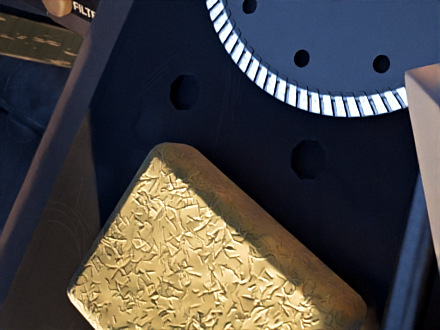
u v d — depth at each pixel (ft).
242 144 0.881
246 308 0.764
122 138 0.952
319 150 0.853
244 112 0.887
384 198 0.801
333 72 0.842
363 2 0.840
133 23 0.974
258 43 0.887
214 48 0.918
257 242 0.774
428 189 0.194
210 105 0.907
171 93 0.936
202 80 0.918
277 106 0.870
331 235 0.819
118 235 0.842
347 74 0.834
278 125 0.866
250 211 0.808
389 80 0.813
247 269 0.771
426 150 0.179
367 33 0.832
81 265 0.859
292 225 0.839
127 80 0.964
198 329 0.783
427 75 0.169
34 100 4.953
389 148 0.808
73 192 0.970
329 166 0.832
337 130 0.835
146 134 0.938
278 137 0.863
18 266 1.005
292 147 0.854
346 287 0.775
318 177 0.836
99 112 0.974
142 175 0.842
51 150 1.013
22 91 5.008
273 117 0.870
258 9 0.894
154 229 0.824
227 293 0.776
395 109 0.804
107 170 0.954
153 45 0.956
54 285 0.959
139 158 0.937
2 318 0.984
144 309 0.813
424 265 0.690
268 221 0.812
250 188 0.868
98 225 0.946
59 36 3.199
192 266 0.797
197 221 0.804
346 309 0.737
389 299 0.697
